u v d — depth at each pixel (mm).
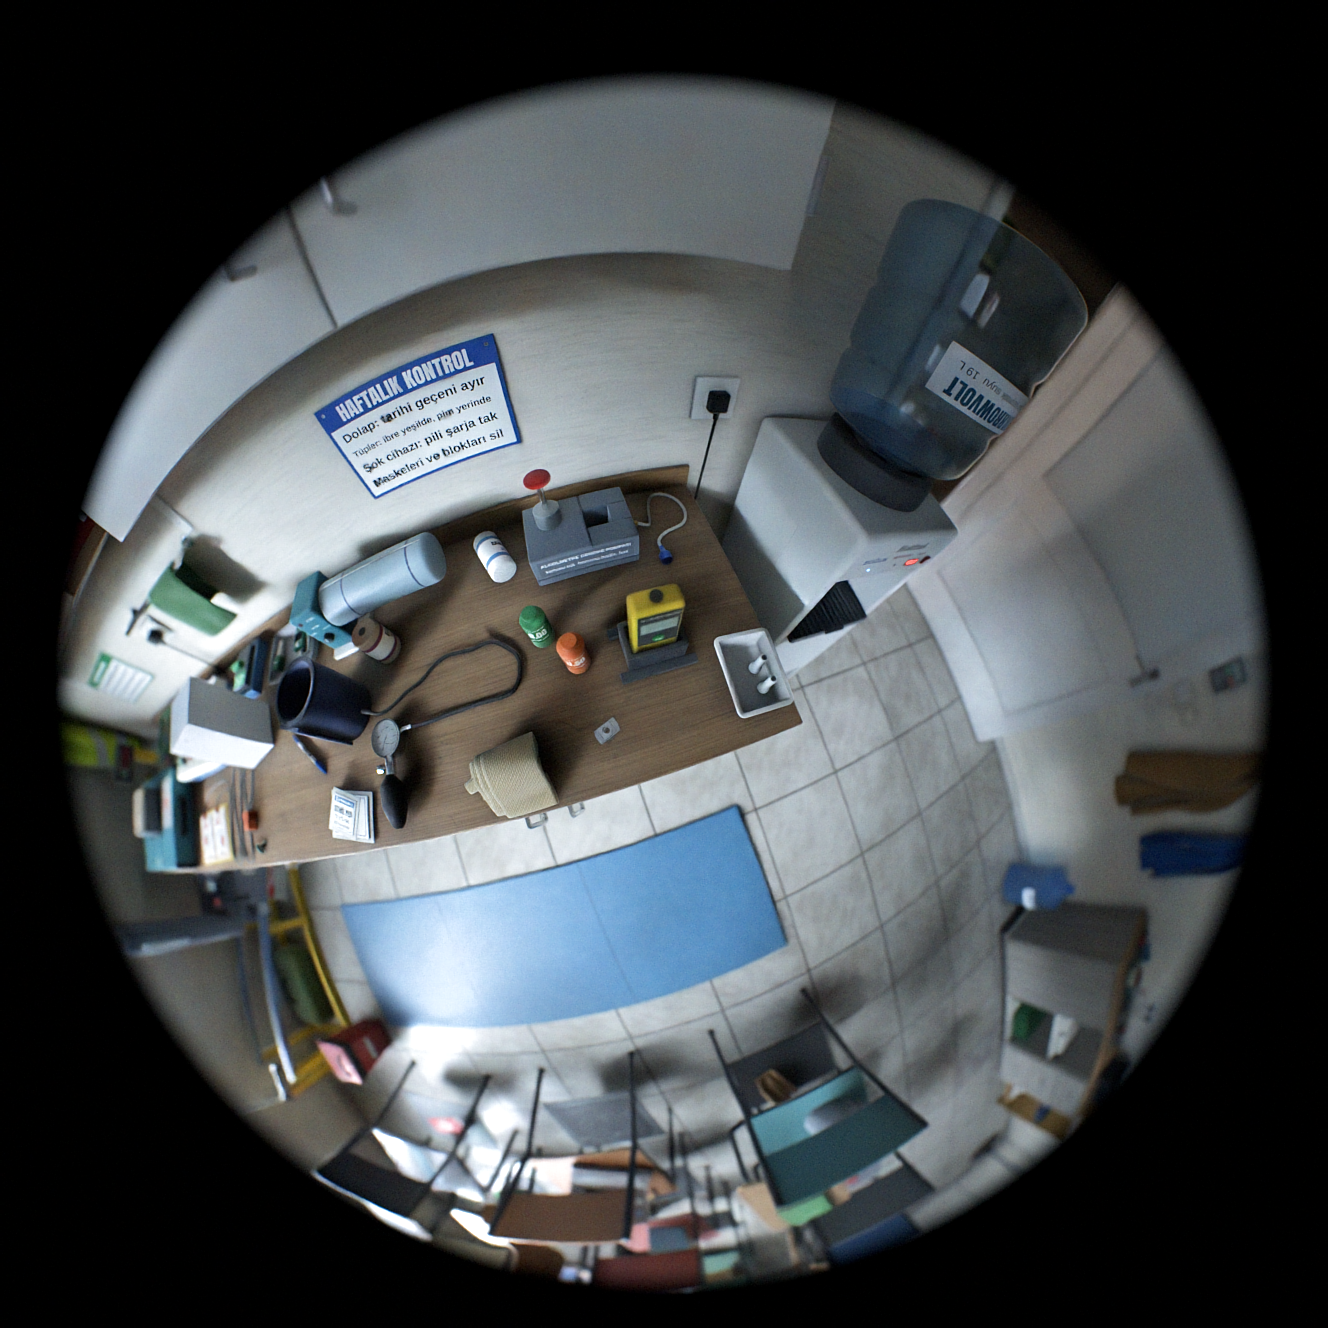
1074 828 804
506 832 1100
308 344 72
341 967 760
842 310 284
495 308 212
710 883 1089
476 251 82
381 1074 553
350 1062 396
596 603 521
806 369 404
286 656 440
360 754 410
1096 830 667
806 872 1125
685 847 1127
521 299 214
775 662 482
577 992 908
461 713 449
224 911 380
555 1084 729
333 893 888
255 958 508
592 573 538
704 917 1045
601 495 509
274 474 222
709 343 343
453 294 172
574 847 1108
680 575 548
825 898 1091
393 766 394
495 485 480
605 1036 852
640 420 459
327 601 364
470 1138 417
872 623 1508
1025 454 674
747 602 542
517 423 388
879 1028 858
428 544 409
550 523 466
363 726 418
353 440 269
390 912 911
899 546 420
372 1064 479
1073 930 573
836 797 1227
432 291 155
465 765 426
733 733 471
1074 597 681
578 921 1009
